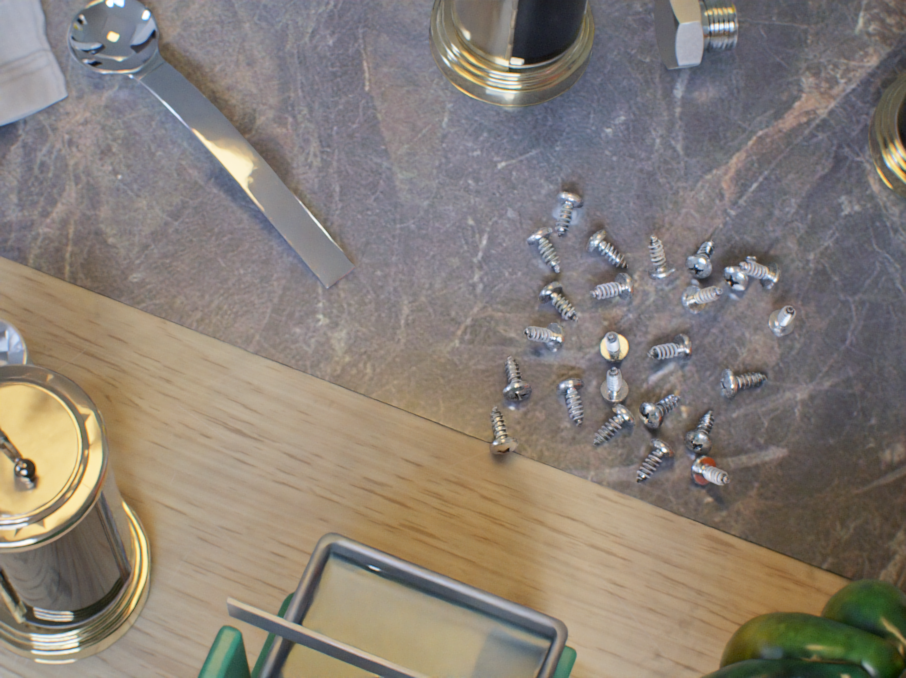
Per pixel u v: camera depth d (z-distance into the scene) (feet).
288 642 1.529
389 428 1.958
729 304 2.034
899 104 2.097
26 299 2.003
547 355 1.999
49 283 2.013
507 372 1.971
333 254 2.025
